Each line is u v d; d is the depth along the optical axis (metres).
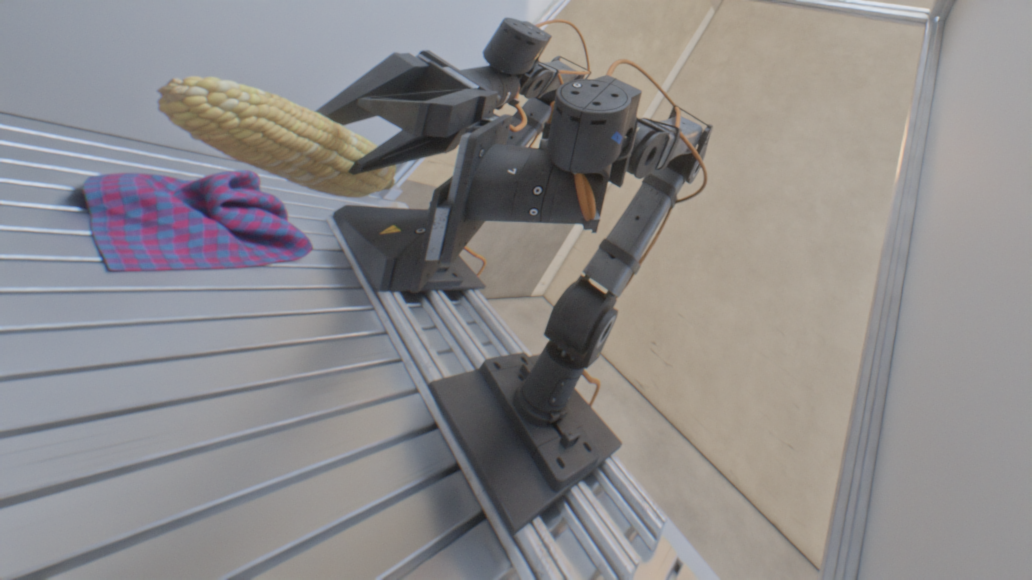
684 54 3.580
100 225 0.359
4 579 0.167
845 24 3.330
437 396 0.352
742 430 1.832
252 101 0.197
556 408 0.383
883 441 0.331
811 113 2.853
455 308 0.541
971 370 0.197
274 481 0.249
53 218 0.342
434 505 0.285
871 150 2.533
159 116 0.531
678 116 0.475
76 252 0.324
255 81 0.605
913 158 0.504
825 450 1.707
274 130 0.206
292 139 0.216
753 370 1.968
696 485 1.598
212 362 0.297
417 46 0.803
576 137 0.236
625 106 0.255
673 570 0.349
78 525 0.190
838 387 1.829
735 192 2.627
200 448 0.246
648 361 2.133
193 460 0.237
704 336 2.130
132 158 0.478
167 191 0.444
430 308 0.499
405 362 0.396
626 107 0.255
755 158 2.750
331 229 0.564
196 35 0.543
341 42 0.690
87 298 0.293
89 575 0.178
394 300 0.456
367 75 0.295
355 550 0.237
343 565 0.227
